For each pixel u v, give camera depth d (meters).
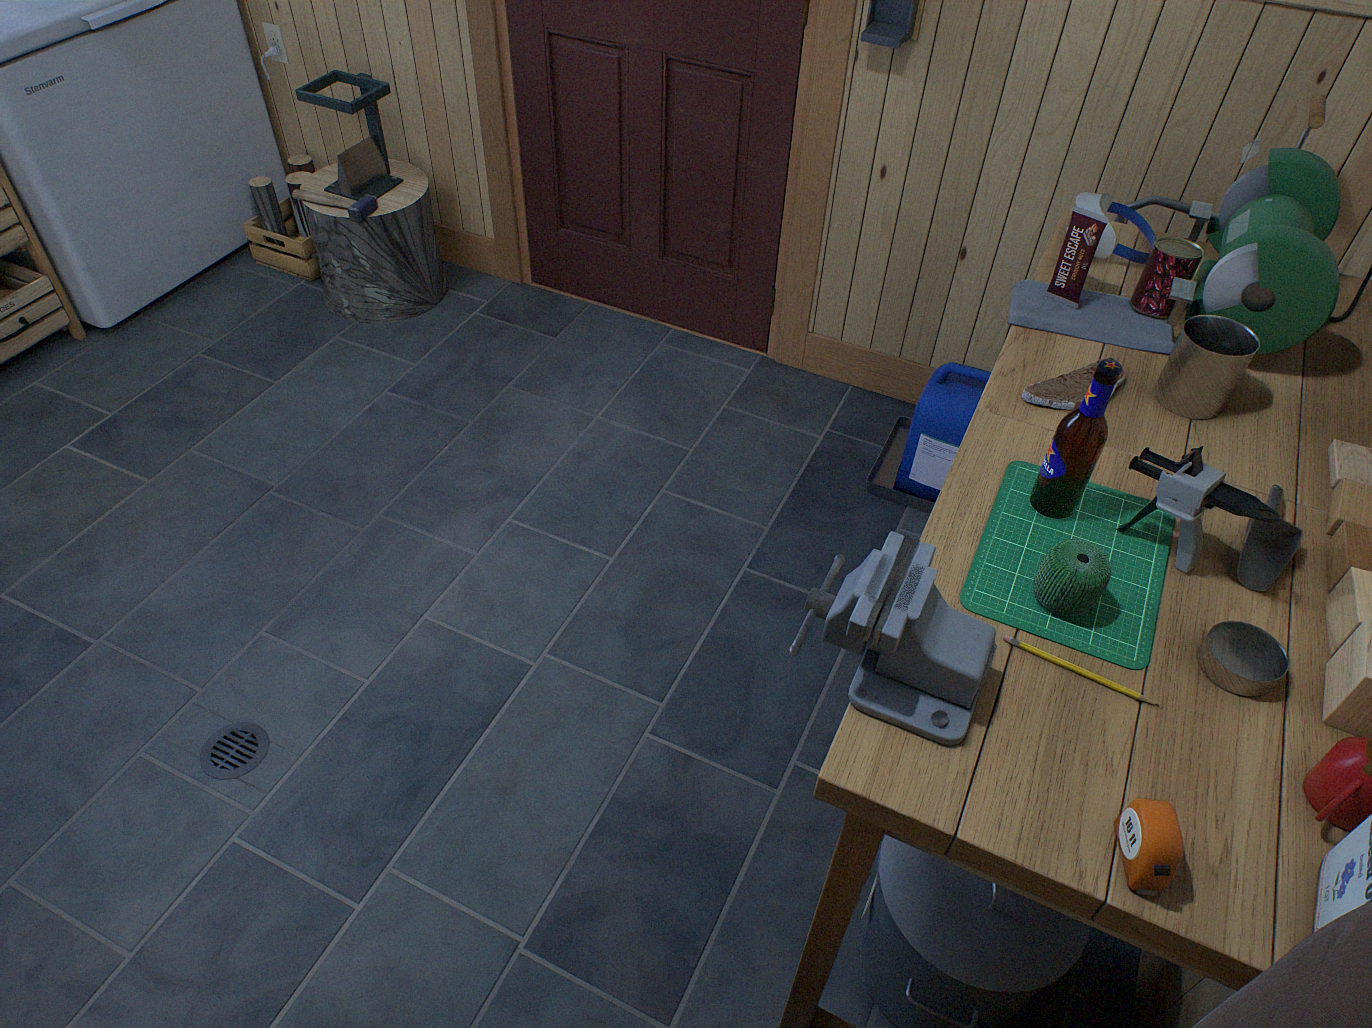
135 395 2.803
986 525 1.254
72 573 2.331
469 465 2.633
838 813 1.946
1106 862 0.941
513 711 2.092
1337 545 1.211
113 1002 1.668
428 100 2.946
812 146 2.490
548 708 2.100
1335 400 1.461
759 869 1.860
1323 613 1.169
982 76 2.208
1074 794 0.991
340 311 3.093
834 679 2.172
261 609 2.270
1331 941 0.681
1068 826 0.967
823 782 1.000
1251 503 1.111
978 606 1.159
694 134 2.643
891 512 2.549
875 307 2.719
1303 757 1.029
